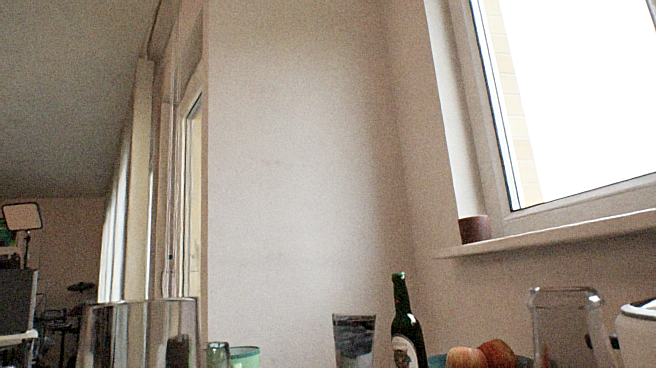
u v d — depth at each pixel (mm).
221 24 1374
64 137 3371
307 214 1264
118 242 2530
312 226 1258
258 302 1161
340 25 1486
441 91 1142
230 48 1357
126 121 2748
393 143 1404
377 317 1228
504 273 870
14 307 2078
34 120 3007
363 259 1267
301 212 1262
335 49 1453
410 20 1313
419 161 1266
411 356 616
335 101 1395
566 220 807
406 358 617
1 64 2260
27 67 2312
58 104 2787
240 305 1147
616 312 610
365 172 1349
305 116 1354
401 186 1366
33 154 3711
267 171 1272
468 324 1008
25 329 2086
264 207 1239
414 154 1301
